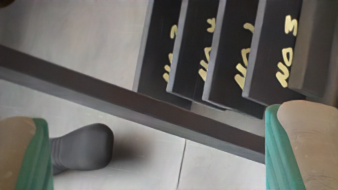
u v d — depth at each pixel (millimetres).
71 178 802
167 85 648
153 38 676
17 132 168
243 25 634
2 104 897
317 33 609
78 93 271
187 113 296
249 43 638
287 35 611
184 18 648
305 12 610
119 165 760
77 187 794
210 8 662
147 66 674
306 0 612
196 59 656
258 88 597
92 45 814
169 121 292
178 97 695
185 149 710
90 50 814
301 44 608
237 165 669
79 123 807
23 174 158
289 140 166
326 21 613
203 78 661
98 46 807
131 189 745
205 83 622
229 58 627
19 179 156
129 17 785
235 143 311
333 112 173
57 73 264
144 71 673
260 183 651
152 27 675
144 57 672
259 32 595
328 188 149
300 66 605
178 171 711
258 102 604
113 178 763
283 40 609
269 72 603
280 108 175
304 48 606
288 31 611
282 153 163
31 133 169
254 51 596
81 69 819
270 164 176
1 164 159
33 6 889
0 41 919
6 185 153
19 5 906
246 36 636
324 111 173
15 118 173
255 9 640
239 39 632
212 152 689
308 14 608
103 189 769
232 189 669
